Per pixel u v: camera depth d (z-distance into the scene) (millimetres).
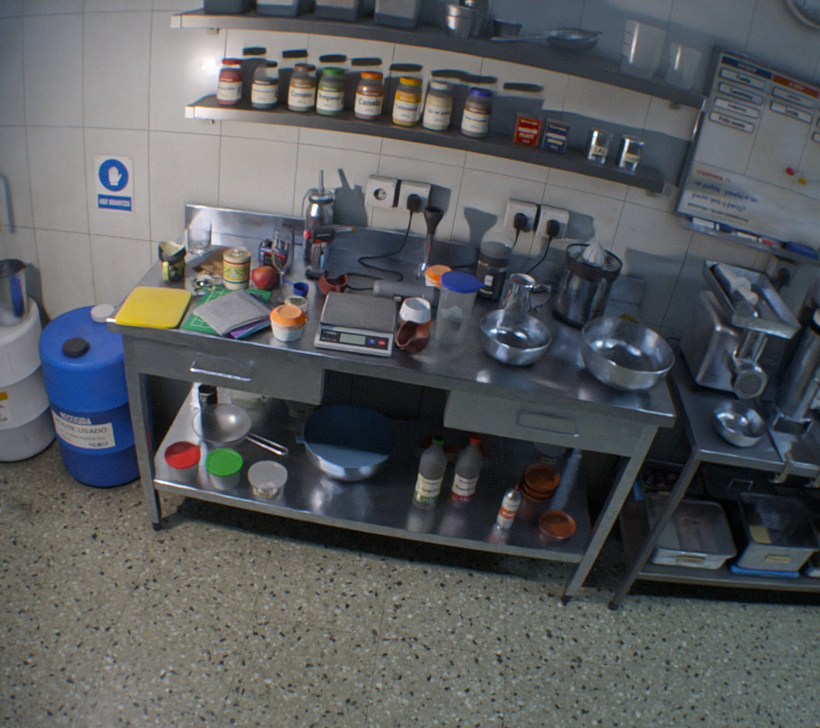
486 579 2265
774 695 1914
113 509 2273
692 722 1835
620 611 2197
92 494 2310
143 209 2149
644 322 2048
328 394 2512
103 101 1930
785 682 1958
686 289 2101
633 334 1825
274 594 2104
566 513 2174
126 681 1749
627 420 1722
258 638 1959
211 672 1833
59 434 2230
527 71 1772
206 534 2259
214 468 2069
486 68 1782
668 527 2173
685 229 1982
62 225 2209
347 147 1969
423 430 2469
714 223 1908
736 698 1909
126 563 2097
